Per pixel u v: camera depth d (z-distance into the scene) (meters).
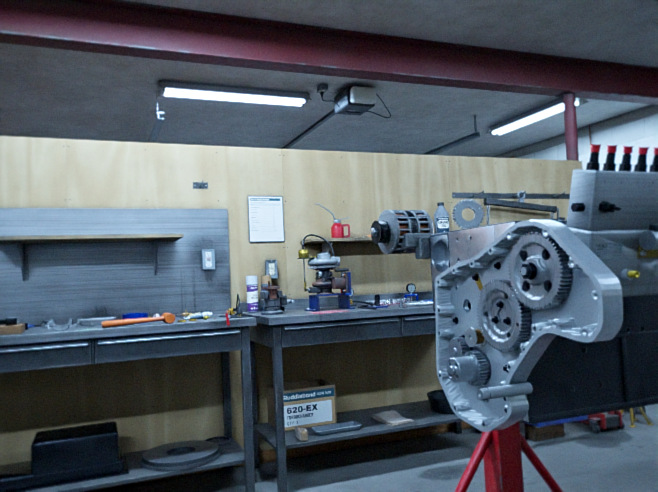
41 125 5.762
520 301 1.196
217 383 3.409
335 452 3.618
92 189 3.221
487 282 1.333
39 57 4.085
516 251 1.199
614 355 1.326
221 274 3.434
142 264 3.272
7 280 3.023
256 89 4.908
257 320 3.079
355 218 3.805
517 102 5.698
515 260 1.203
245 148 3.558
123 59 4.174
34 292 3.065
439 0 3.488
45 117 5.501
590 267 1.019
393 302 3.662
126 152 3.299
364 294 3.796
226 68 4.429
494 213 4.221
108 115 5.514
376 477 3.143
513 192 4.296
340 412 3.594
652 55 4.606
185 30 3.512
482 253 1.287
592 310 1.055
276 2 3.416
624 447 3.491
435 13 3.658
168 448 3.036
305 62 3.790
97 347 2.653
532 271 1.133
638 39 4.262
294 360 3.592
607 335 1.012
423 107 5.709
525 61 4.469
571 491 2.844
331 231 3.627
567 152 4.581
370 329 3.111
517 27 3.934
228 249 3.458
